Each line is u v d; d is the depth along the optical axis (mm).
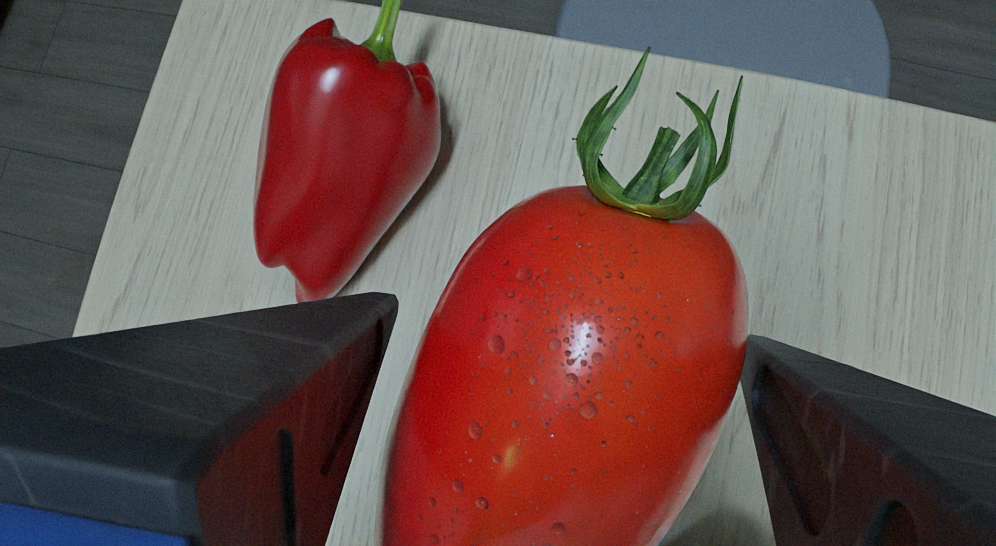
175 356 58
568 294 72
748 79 330
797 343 306
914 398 69
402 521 81
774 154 322
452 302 81
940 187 313
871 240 311
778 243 314
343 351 69
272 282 332
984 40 1078
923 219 311
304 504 61
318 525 67
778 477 75
